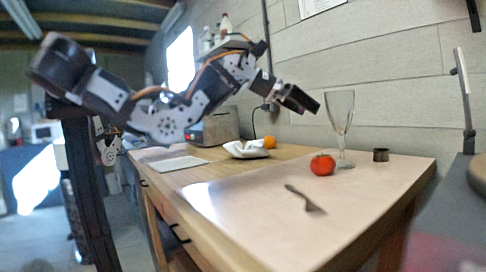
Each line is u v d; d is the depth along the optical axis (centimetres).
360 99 69.1
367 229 26.2
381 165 49.8
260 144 70.4
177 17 195.1
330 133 81.2
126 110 34.2
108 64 341.4
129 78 362.6
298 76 90.7
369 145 68.3
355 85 69.8
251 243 25.7
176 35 209.9
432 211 17.7
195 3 166.1
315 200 36.0
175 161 77.7
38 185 243.2
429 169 44.6
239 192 43.6
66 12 192.1
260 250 24.0
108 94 33.6
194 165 69.4
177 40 211.8
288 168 57.4
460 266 12.1
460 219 14.9
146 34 284.1
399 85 57.3
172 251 165.7
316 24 78.6
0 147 214.4
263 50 48.8
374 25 60.2
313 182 44.9
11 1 120.2
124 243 176.2
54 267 130.9
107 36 271.0
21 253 139.4
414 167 44.3
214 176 57.5
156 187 52.9
